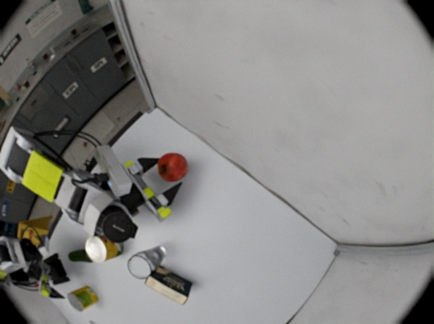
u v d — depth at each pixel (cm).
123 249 36.3
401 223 11.5
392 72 5.3
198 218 41.6
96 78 117.2
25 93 49.9
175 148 48.5
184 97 35.7
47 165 16.0
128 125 51.2
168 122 51.7
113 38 128.8
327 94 13.1
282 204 43.7
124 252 36.2
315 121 17.1
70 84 93.5
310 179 27.9
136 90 164.3
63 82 84.8
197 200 43.3
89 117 145.2
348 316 12.5
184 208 42.3
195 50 21.1
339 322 13.1
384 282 10.9
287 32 11.0
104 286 30.4
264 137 28.3
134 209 28.1
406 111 6.0
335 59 9.5
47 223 94.5
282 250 38.7
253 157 37.6
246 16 11.7
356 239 28.5
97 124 146.4
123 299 29.7
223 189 44.8
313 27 8.6
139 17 19.3
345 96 11.5
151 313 29.0
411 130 6.3
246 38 14.3
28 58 46.3
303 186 31.8
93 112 140.9
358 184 18.4
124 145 48.1
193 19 15.7
